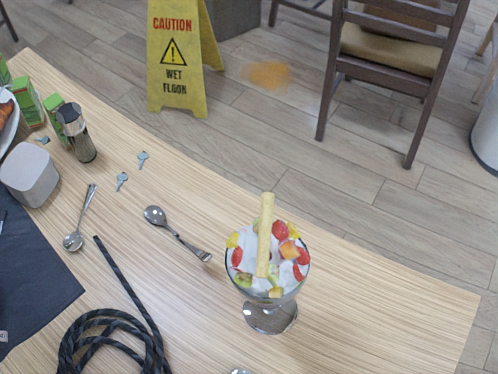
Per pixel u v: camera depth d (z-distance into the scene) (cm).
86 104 76.1
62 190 59.7
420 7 124.2
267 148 169.7
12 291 42.9
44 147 65.9
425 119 152.6
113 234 55.7
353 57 154.1
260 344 46.4
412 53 151.3
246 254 36.3
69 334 40.3
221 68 203.5
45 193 57.1
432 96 146.8
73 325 41.7
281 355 45.5
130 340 43.2
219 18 212.8
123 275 50.8
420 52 152.4
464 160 173.8
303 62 216.0
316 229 61.7
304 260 37.5
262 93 195.1
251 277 35.5
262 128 178.0
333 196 154.6
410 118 191.4
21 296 42.9
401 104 198.3
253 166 161.8
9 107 63.1
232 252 37.4
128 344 42.7
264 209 37.0
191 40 162.4
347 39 153.9
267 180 157.3
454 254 137.7
